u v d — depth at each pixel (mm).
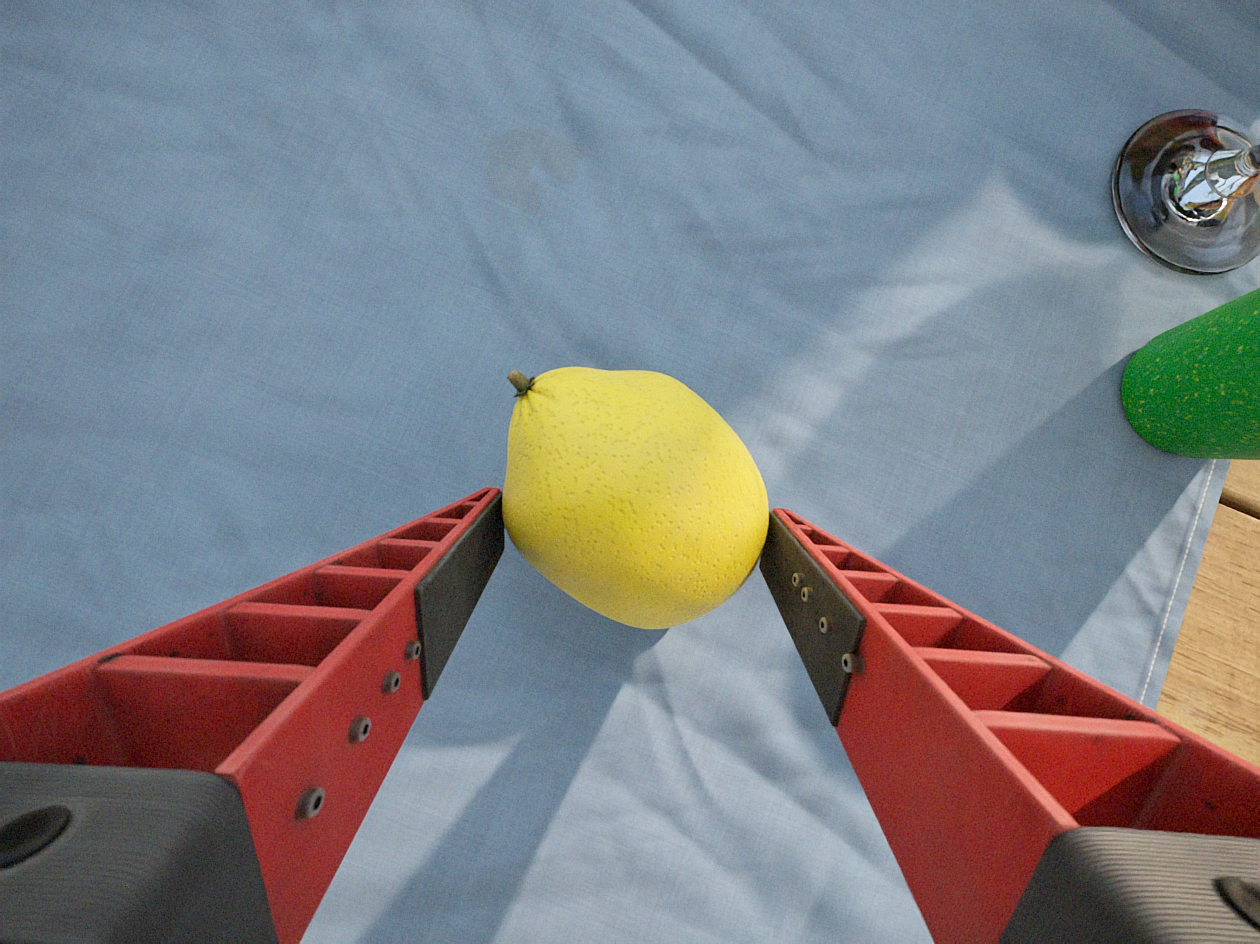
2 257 164
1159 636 176
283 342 167
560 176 177
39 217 165
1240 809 53
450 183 174
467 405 169
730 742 165
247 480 163
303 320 168
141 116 170
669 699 165
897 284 181
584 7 182
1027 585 175
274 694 55
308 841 54
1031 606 175
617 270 175
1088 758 57
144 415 162
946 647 82
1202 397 154
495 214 174
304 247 170
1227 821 54
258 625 67
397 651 73
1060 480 179
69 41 170
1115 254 187
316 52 175
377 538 91
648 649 166
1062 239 186
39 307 163
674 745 164
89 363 163
